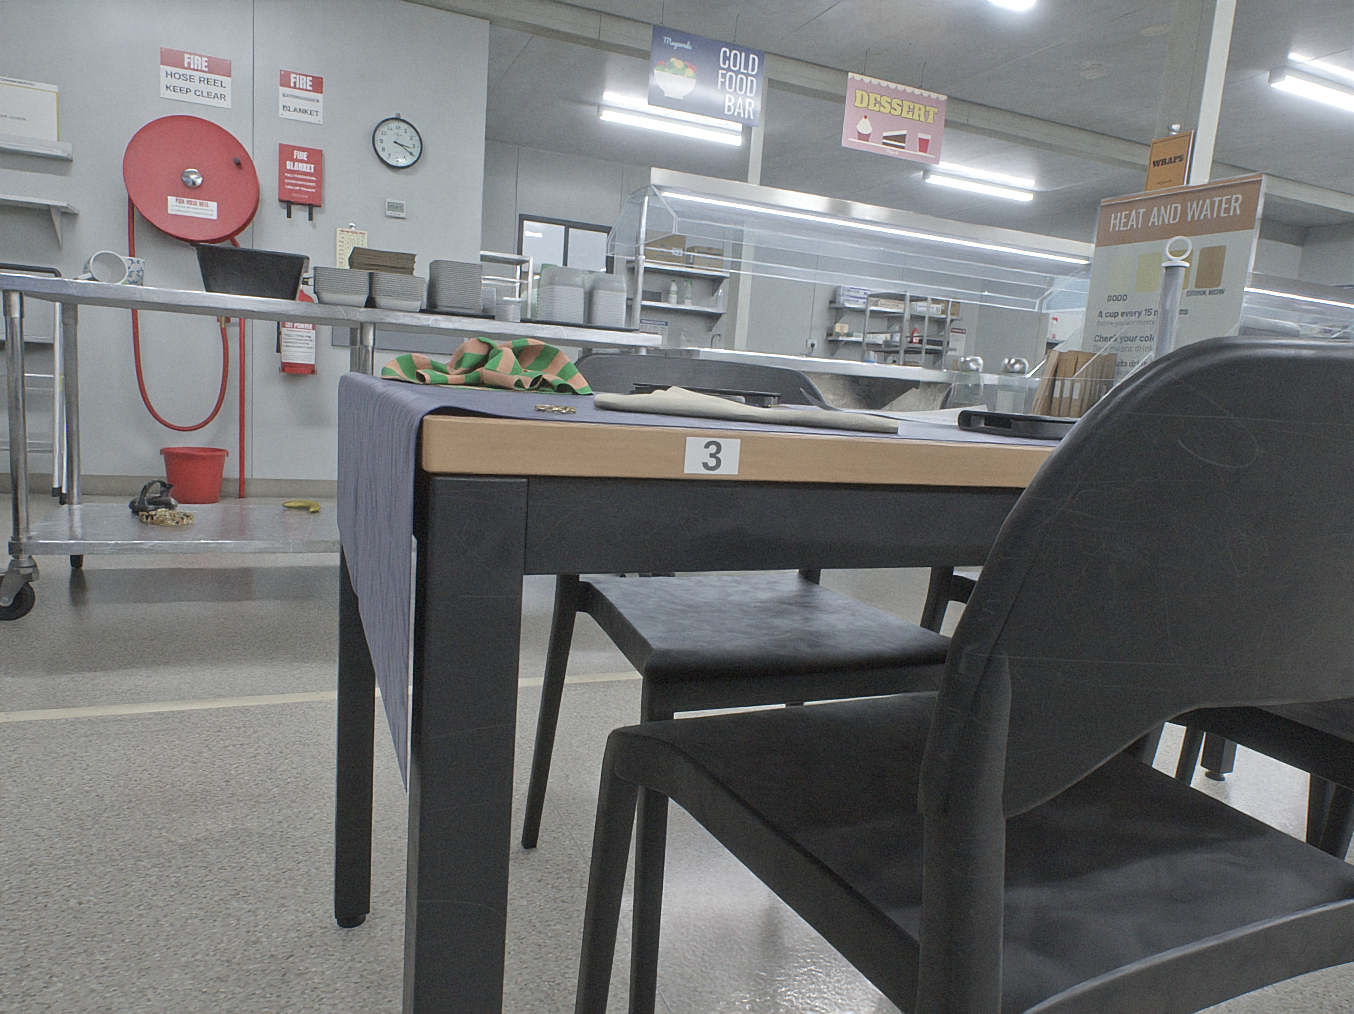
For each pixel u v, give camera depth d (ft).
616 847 2.650
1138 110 18.743
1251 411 1.159
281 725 5.958
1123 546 1.197
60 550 7.695
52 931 3.733
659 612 3.856
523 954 3.808
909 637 3.740
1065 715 1.270
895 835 2.052
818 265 29.706
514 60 18.512
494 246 25.550
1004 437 2.054
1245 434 1.168
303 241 14.753
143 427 14.297
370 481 2.018
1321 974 4.080
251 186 13.770
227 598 8.879
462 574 1.340
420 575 1.395
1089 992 1.553
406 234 15.352
